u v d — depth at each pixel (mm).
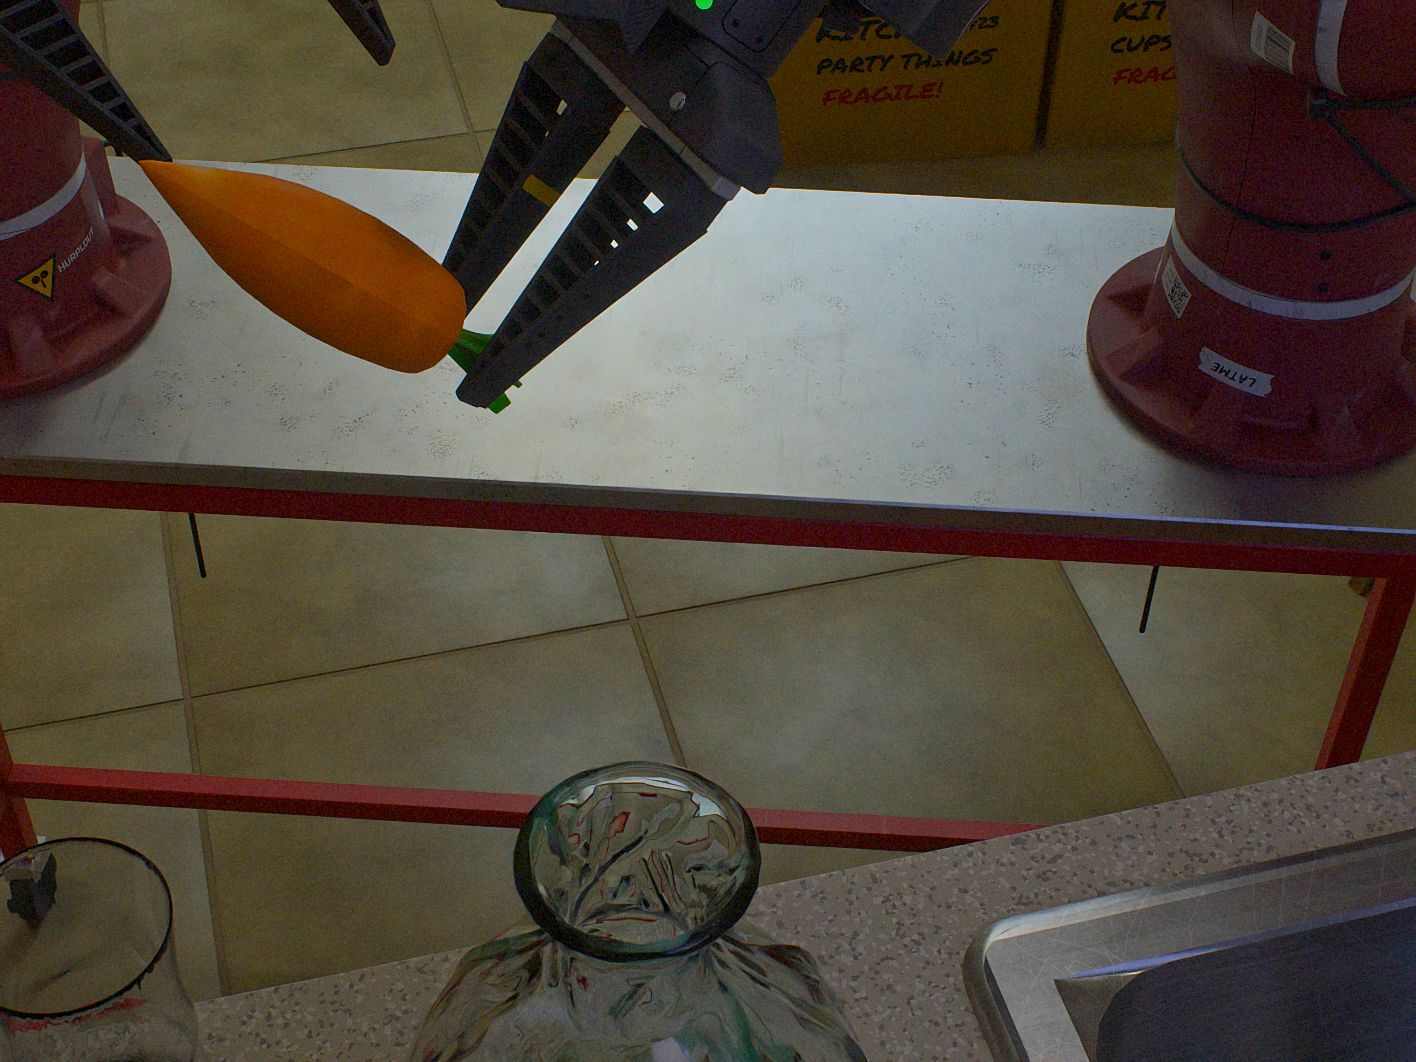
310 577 2307
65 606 2271
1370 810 936
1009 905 898
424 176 1410
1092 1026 855
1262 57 1036
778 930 887
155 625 2254
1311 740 2168
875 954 879
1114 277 1329
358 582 2303
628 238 663
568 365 1277
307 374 1268
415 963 873
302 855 2047
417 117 2923
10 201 1209
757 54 664
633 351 1287
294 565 2319
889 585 2312
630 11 649
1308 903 896
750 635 2258
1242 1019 922
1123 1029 896
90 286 1282
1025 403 1260
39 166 1211
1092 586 2316
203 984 1944
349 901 2011
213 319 1303
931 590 2308
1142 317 1298
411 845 2058
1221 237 1183
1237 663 2240
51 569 2309
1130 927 886
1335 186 1136
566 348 1288
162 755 2131
